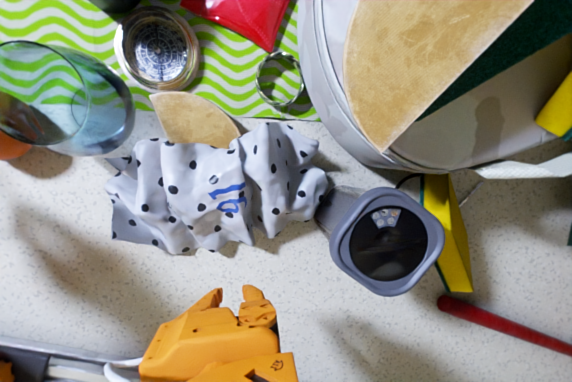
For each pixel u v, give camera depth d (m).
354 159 0.341
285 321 0.367
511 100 0.217
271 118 0.327
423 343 0.386
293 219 0.341
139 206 0.290
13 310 0.340
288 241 0.351
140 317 0.352
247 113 0.323
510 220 0.367
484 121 0.219
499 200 0.362
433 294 0.376
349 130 0.251
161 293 0.349
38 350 0.336
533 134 0.227
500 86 0.214
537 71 0.214
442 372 0.394
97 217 0.330
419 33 0.158
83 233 0.332
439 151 0.224
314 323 0.371
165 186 0.277
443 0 0.151
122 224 0.306
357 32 0.167
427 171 0.234
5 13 0.293
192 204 0.284
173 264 0.345
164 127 0.292
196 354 0.141
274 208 0.292
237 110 0.322
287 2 0.302
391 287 0.239
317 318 0.370
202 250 0.345
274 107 0.322
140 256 0.341
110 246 0.336
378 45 0.166
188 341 0.140
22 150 0.290
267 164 0.272
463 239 0.309
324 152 0.337
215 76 0.315
